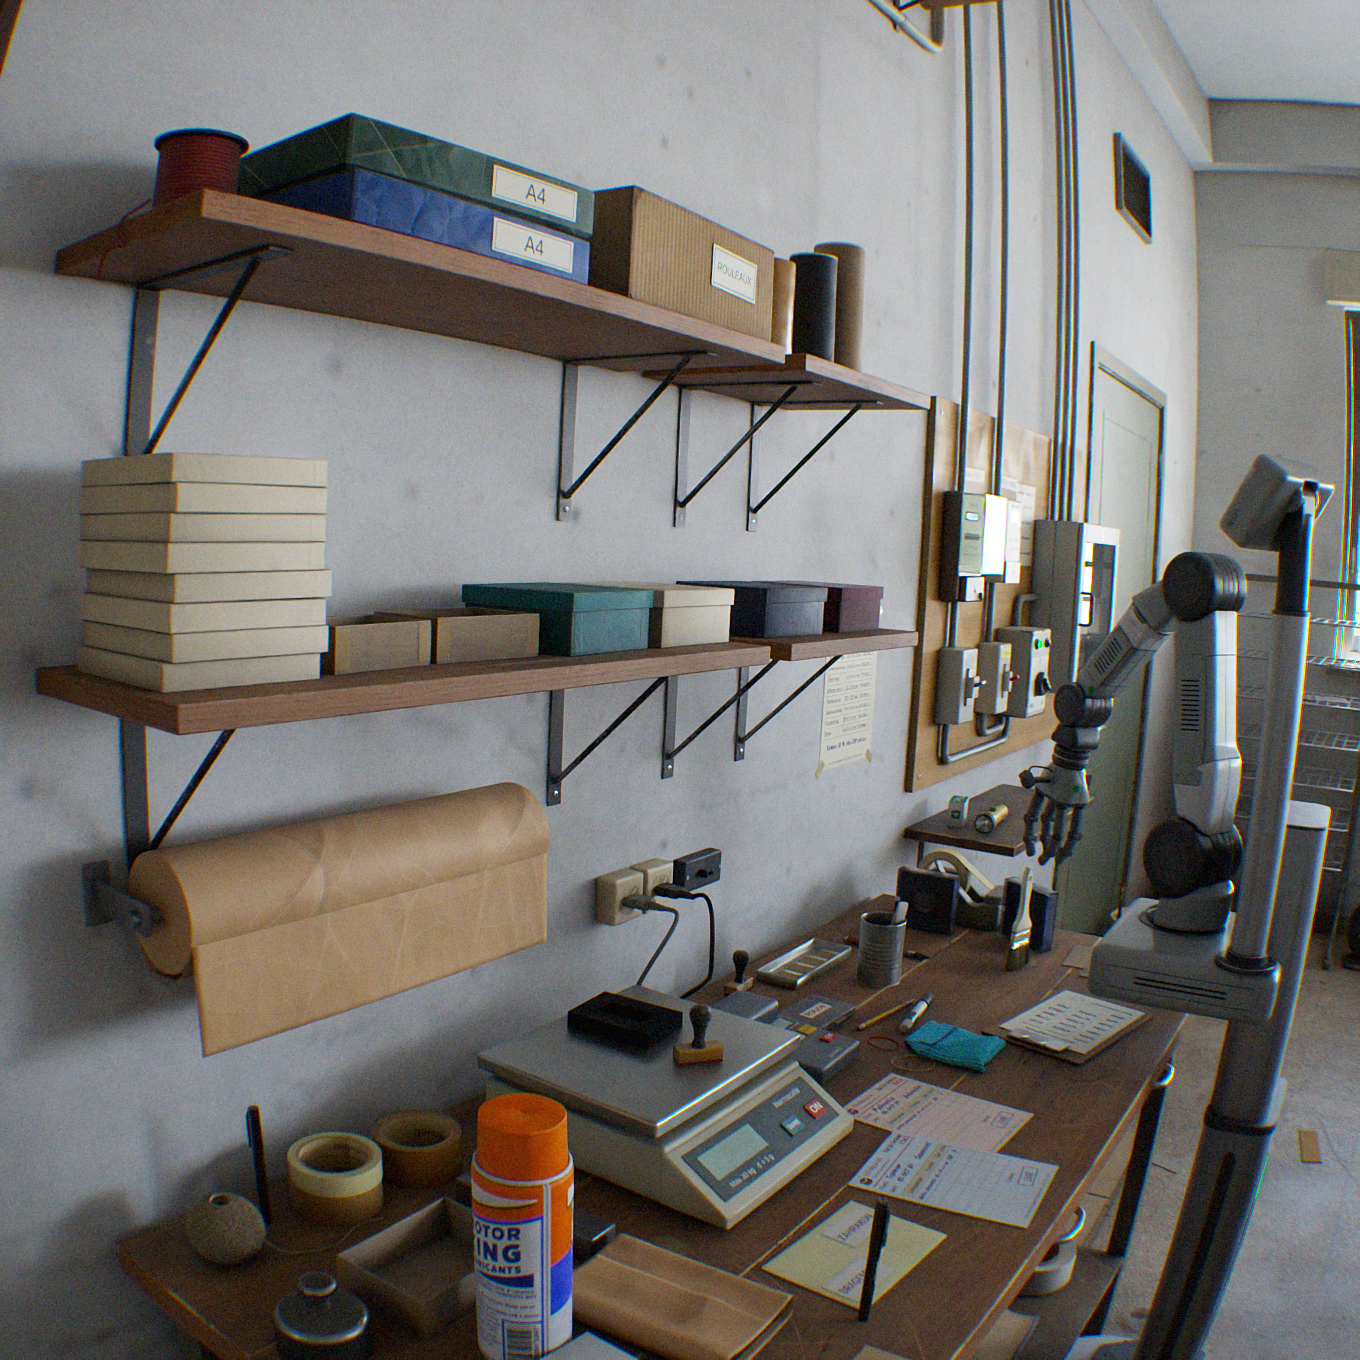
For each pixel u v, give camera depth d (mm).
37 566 900
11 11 742
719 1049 1290
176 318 981
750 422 1791
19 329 852
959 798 2498
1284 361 4551
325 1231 1056
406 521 1248
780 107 1774
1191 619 1570
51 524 906
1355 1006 3710
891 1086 1466
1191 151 4427
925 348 2304
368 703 911
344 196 848
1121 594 3844
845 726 2162
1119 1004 1747
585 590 1227
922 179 2236
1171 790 5000
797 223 1849
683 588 1376
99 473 855
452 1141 1186
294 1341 826
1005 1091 1450
